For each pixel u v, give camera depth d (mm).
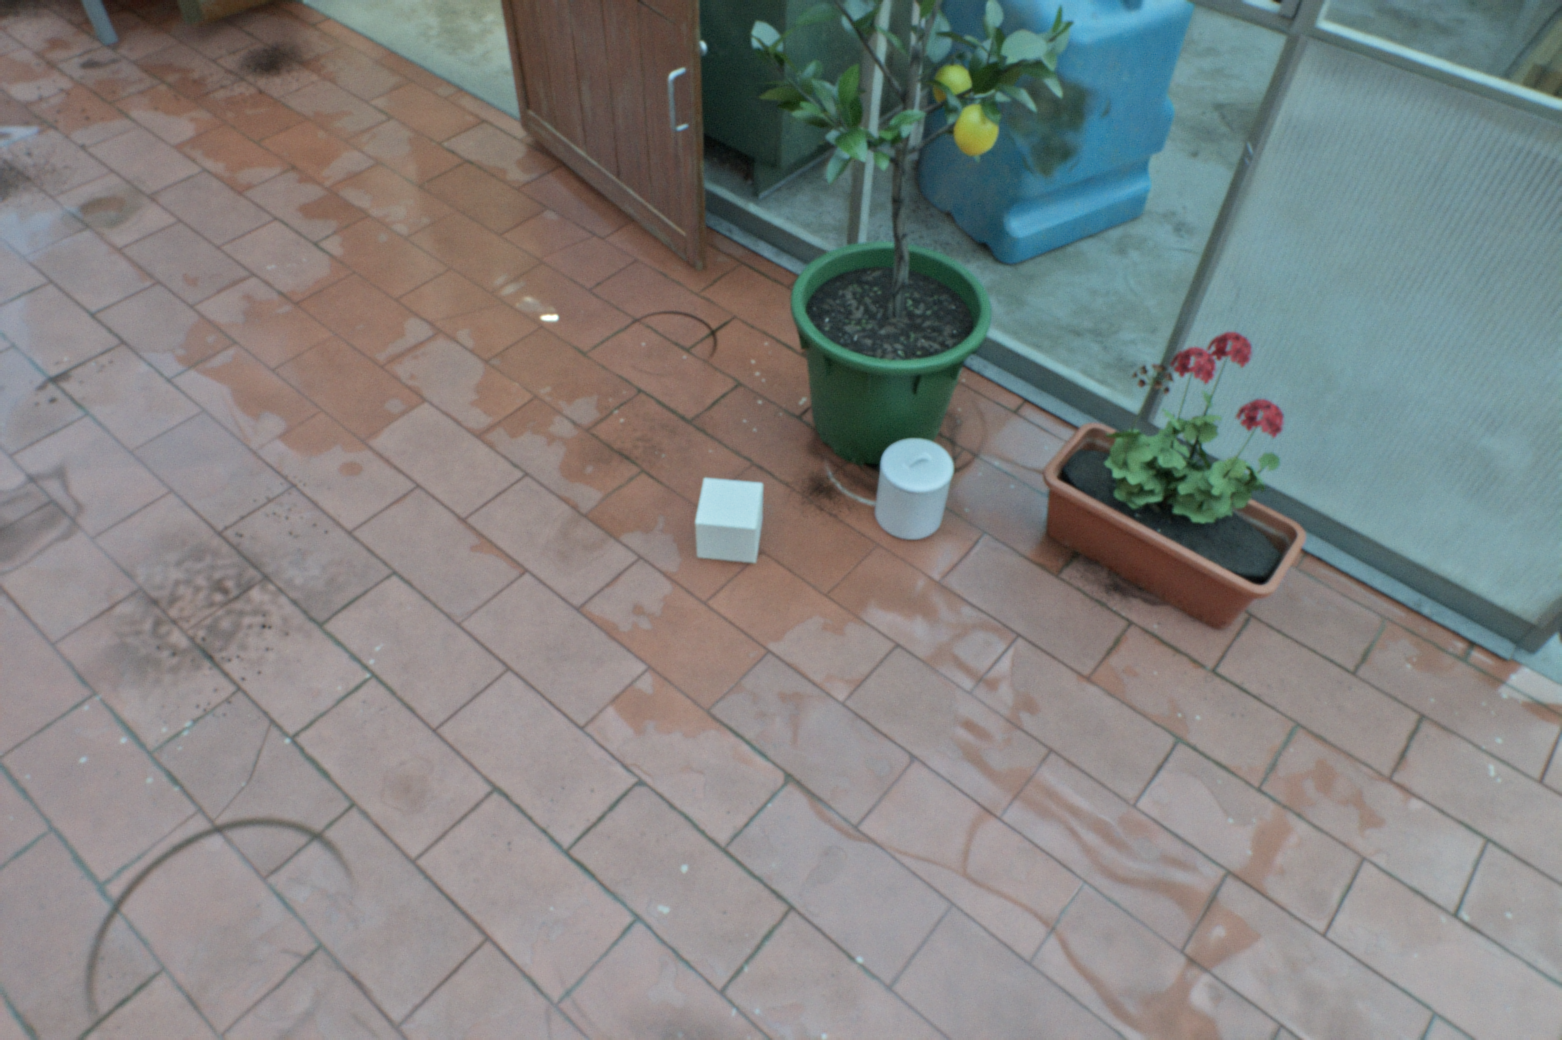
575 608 1765
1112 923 1460
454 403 2061
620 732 1621
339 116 2705
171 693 1638
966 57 1617
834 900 1467
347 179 2529
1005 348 2138
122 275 2273
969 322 1861
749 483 1825
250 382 2079
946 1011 1380
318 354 2136
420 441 1993
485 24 3041
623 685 1673
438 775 1566
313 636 1712
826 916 1453
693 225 2212
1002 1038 1361
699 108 2016
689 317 2248
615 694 1663
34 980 1366
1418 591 1845
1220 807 1575
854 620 1767
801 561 1843
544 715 1635
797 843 1518
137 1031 1332
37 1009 1345
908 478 1788
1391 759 1636
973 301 1865
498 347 2167
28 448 1949
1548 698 1716
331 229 2401
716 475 1964
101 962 1383
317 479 1925
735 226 2460
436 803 1538
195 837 1492
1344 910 1482
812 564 1840
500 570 1809
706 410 2072
